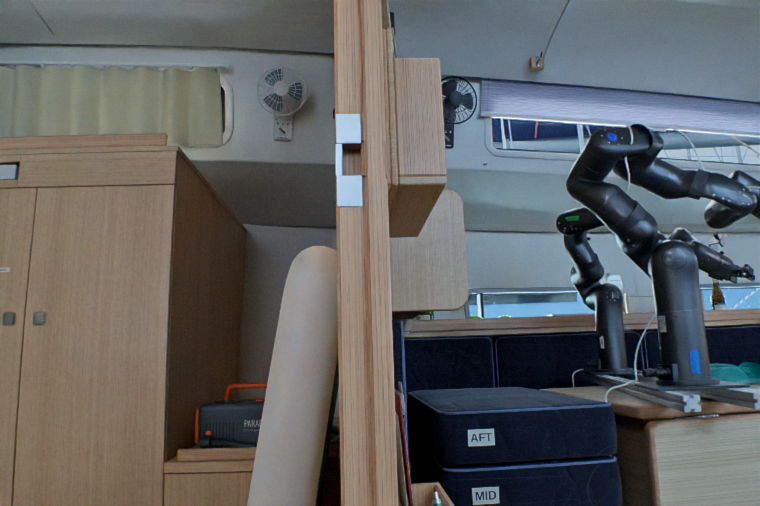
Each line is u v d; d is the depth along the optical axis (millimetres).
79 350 1272
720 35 1849
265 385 1533
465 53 1913
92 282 1307
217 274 1799
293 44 1886
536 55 1935
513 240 2578
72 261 1314
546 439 972
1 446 1216
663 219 2468
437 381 2060
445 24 1800
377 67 435
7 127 1778
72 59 1846
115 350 1278
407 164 593
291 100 1854
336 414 2145
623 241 1186
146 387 1265
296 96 1823
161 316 1301
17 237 1317
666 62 1980
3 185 1340
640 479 1164
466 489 953
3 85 1765
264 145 1959
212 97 1856
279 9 1719
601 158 1201
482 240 2552
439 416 996
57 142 1372
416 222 757
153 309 1303
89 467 1220
